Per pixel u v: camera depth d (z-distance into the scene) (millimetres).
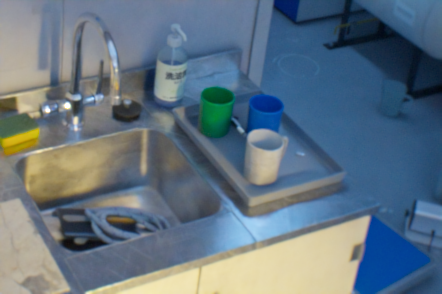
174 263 1792
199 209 2064
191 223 1897
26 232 1832
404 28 3848
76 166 2137
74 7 2137
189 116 2232
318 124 3758
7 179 1976
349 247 2058
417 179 3485
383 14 3958
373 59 4256
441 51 3770
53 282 1720
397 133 3744
